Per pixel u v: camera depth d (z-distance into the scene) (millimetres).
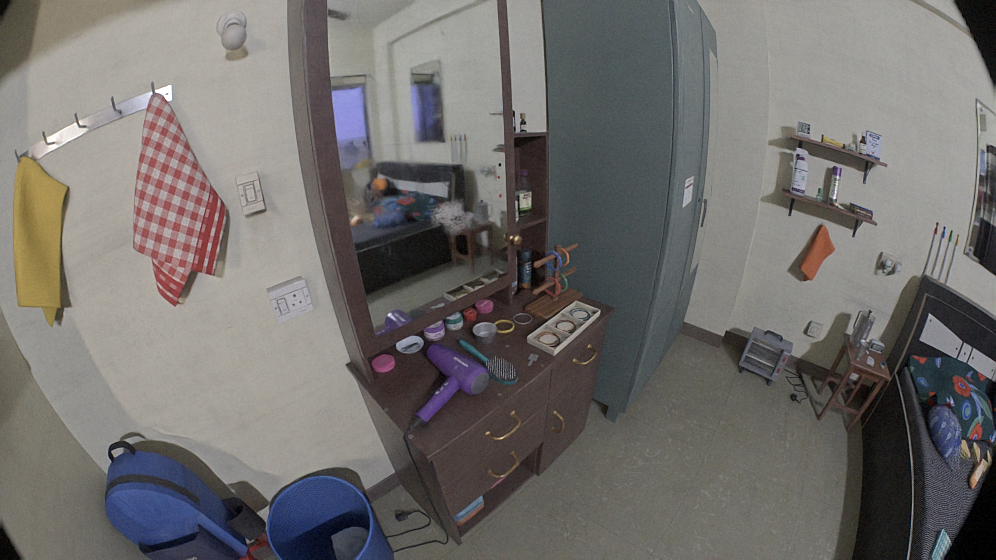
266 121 589
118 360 434
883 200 832
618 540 924
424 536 1013
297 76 529
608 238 1206
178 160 431
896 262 808
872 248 958
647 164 989
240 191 567
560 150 1224
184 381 576
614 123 1019
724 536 793
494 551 950
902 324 810
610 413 1484
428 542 983
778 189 1374
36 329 235
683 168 979
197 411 609
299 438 858
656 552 834
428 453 627
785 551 591
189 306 566
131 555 252
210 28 409
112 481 296
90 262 358
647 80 870
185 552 357
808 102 1040
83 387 348
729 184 1540
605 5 840
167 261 434
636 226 1101
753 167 1393
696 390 1580
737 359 1735
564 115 1150
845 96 834
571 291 1191
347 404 962
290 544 716
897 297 838
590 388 1235
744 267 1614
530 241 1248
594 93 1026
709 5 1159
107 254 391
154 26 309
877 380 790
